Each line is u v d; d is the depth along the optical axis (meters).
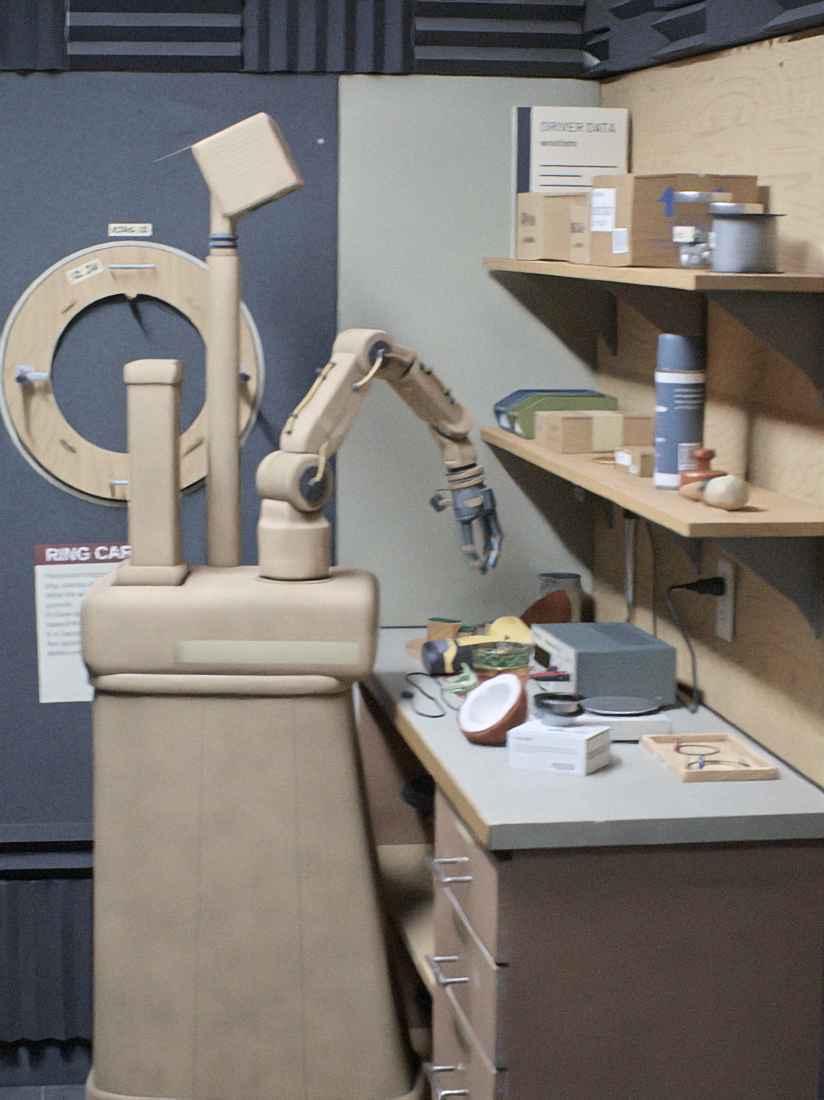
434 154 4.236
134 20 4.098
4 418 4.192
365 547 4.328
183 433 4.245
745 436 3.443
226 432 3.759
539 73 4.234
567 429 3.818
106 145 4.145
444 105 4.225
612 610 4.260
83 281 4.155
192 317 4.195
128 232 4.174
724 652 3.569
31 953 4.316
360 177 4.222
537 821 2.953
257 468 4.276
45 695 4.280
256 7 4.114
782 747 3.295
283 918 3.627
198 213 4.188
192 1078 3.656
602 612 4.335
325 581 3.640
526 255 3.924
